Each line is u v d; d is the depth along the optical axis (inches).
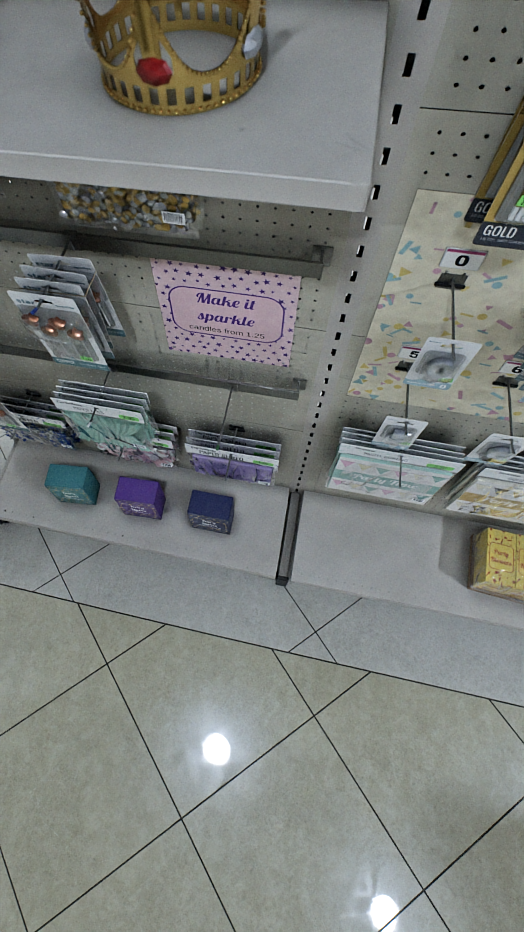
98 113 15.92
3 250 35.32
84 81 16.84
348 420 45.38
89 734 57.63
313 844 51.80
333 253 29.10
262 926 49.13
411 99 20.95
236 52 14.44
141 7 12.90
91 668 60.87
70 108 16.15
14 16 19.25
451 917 48.57
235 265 29.88
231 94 15.60
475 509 48.59
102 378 48.73
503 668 58.16
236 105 15.69
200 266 32.42
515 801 52.41
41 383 52.66
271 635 61.39
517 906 48.63
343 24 17.58
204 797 54.22
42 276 30.12
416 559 58.05
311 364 39.16
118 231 31.34
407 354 35.35
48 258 30.14
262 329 36.68
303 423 47.73
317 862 51.11
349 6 18.13
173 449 54.54
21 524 69.90
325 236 28.16
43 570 66.75
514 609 54.91
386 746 55.35
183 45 17.54
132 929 49.61
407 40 19.17
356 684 58.35
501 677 57.74
